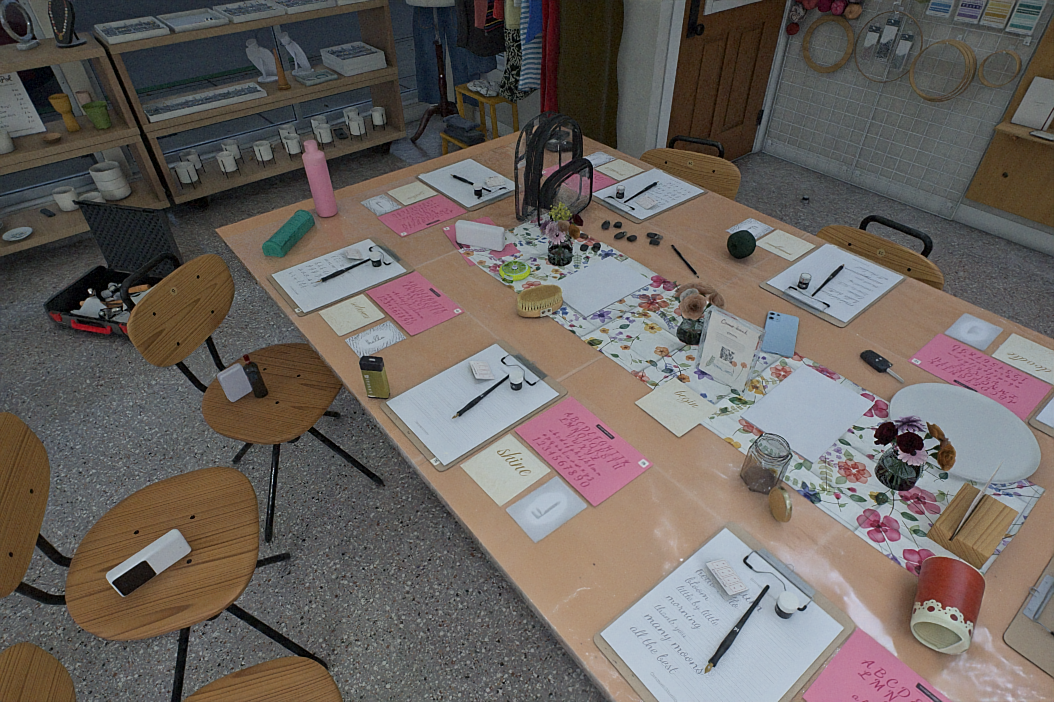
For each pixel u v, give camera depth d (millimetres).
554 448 1248
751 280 1690
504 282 1682
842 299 1609
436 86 4271
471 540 1952
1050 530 1093
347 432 2303
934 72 3208
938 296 1623
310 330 1551
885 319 1552
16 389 2503
